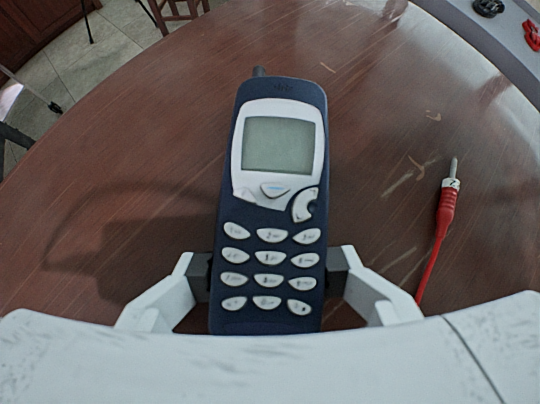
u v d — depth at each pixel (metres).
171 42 0.143
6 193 0.111
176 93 0.132
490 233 0.117
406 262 0.112
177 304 0.080
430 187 0.123
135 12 1.383
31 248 0.104
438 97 0.140
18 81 0.792
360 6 0.163
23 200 0.111
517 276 0.111
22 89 0.830
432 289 0.108
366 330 0.051
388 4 0.167
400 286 0.109
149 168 0.119
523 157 0.133
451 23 0.282
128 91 0.131
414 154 0.128
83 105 0.128
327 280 0.085
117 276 0.104
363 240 0.114
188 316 0.102
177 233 0.111
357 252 0.112
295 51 0.143
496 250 0.115
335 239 0.114
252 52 0.142
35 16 1.038
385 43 0.151
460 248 0.114
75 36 1.324
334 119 0.131
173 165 0.120
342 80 0.139
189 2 1.021
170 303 0.077
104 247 0.107
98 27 1.344
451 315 0.050
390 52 0.149
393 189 0.121
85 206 0.112
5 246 0.103
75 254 0.105
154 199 0.115
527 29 0.299
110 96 0.130
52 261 0.103
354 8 0.161
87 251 0.106
